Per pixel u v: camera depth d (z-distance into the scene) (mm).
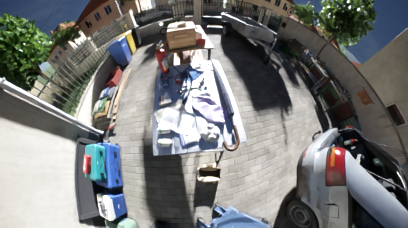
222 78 797
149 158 1191
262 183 1030
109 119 1409
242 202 941
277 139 1276
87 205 397
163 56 662
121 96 1627
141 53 2314
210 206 943
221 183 1077
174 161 1191
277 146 1232
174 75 817
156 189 1020
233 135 612
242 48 2295
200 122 647
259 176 1079
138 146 1249
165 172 1128
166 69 792
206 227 711
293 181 955
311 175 533
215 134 571
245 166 1153
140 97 1586
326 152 451
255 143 1270
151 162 1171
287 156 1150
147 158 1189
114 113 1439
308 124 1357
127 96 1615
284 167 1084
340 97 784
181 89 743
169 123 638
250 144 1268
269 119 1411
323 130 1271
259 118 1418
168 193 1009
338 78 1072
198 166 1171
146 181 1054
